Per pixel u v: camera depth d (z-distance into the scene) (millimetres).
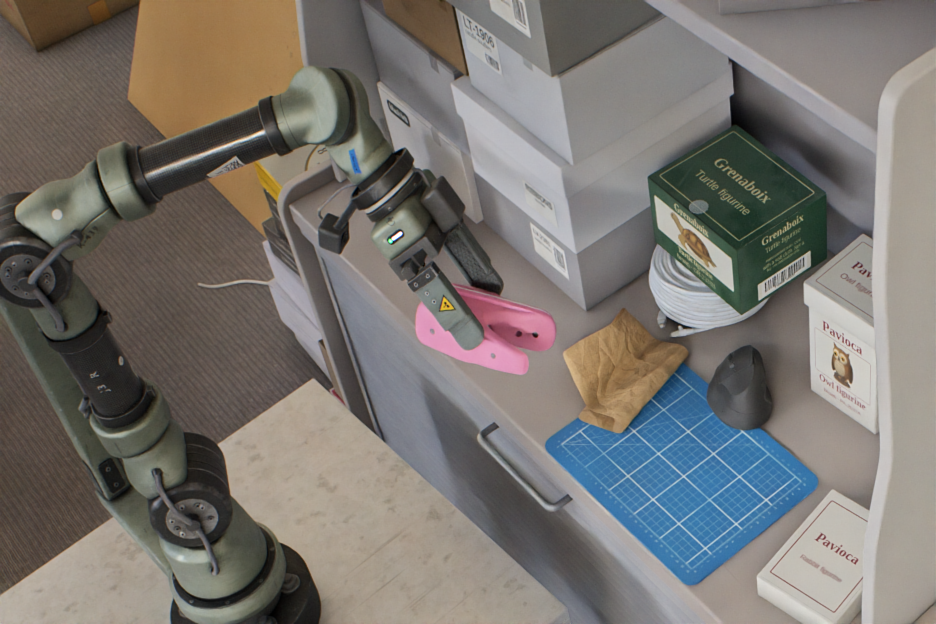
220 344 2935
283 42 2990
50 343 1350
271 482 1850
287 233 2111
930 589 1558
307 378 2866
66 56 3590
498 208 1969
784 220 1697
